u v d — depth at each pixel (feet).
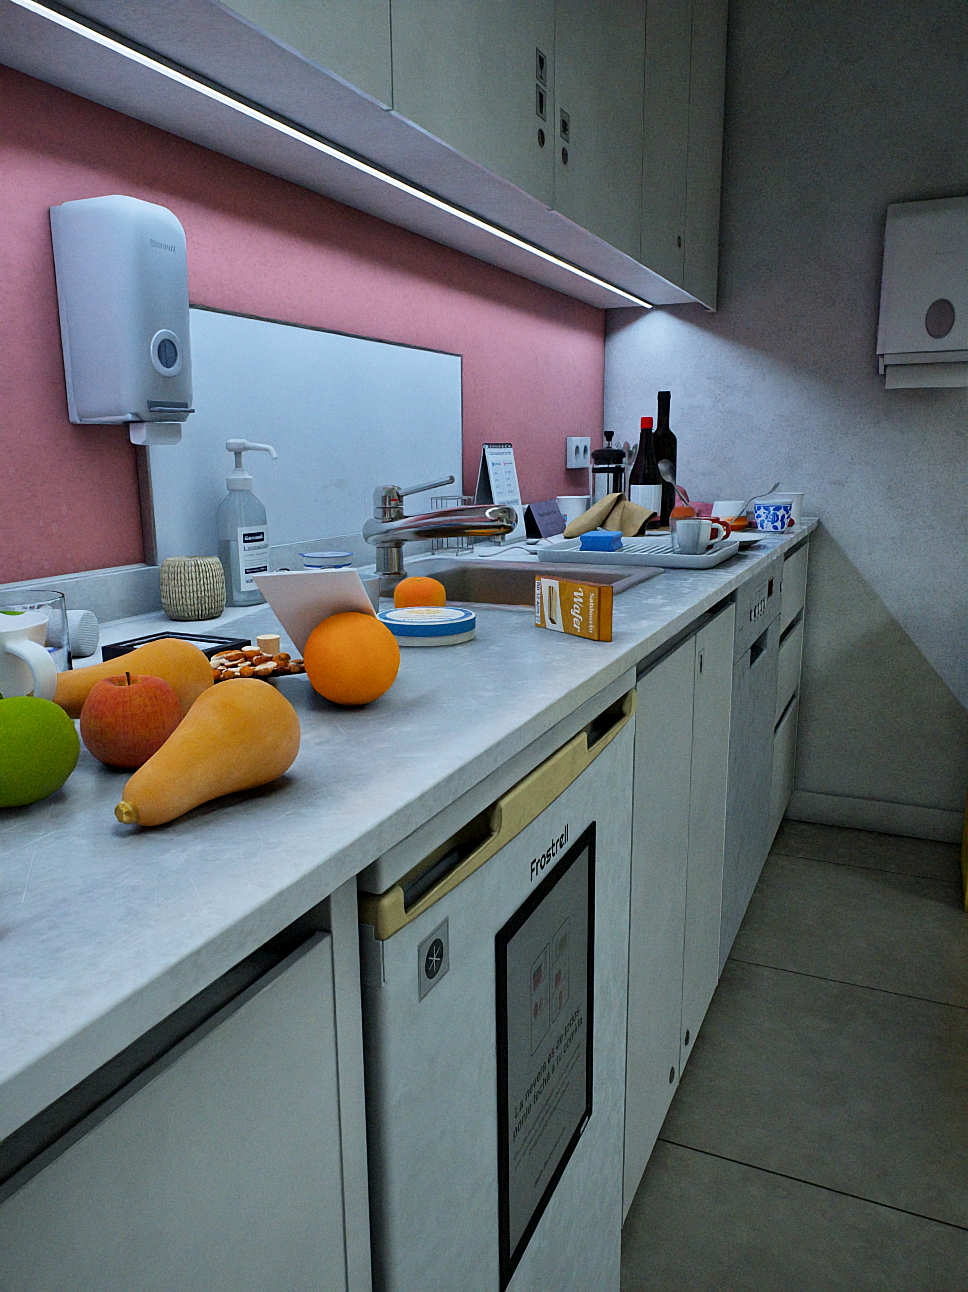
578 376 8.544
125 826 1.714
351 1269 1.901
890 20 7.696
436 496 6.124
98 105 3.541
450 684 2.720
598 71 5.281
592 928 3.088
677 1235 4.382
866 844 8.638
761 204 8.349
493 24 4.059
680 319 8.819
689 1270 4.196
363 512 5.340
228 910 1.397
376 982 1.856
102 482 3.697
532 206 5.107
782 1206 4.543
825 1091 5.347
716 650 4.948
